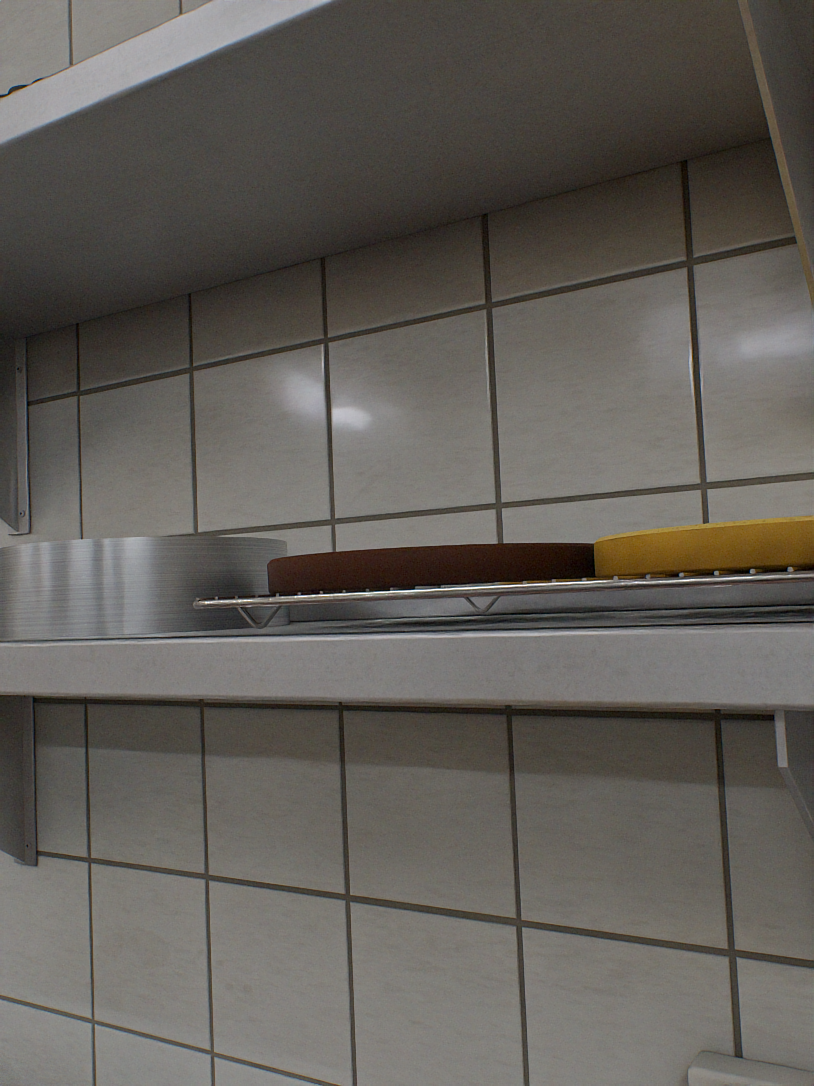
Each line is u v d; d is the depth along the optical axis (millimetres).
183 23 525
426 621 635
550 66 539
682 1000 652
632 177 686
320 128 598
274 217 731
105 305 923
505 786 723
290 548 833
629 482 681
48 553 624
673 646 380
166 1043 891
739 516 642
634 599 670
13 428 1014
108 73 555
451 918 743
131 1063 911
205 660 504
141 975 908
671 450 666
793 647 357
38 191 669
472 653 425
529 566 500
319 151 628
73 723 966
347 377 807
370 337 796
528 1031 708
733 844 637
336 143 618
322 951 803
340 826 798
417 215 739
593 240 699
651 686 384
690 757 653
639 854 669
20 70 1037
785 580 369
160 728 905
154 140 604
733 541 404
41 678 569
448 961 743
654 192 677
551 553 507
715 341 653
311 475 823
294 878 820
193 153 623
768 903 625
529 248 725
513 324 730
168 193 681
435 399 763
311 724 816
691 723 654
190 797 883
